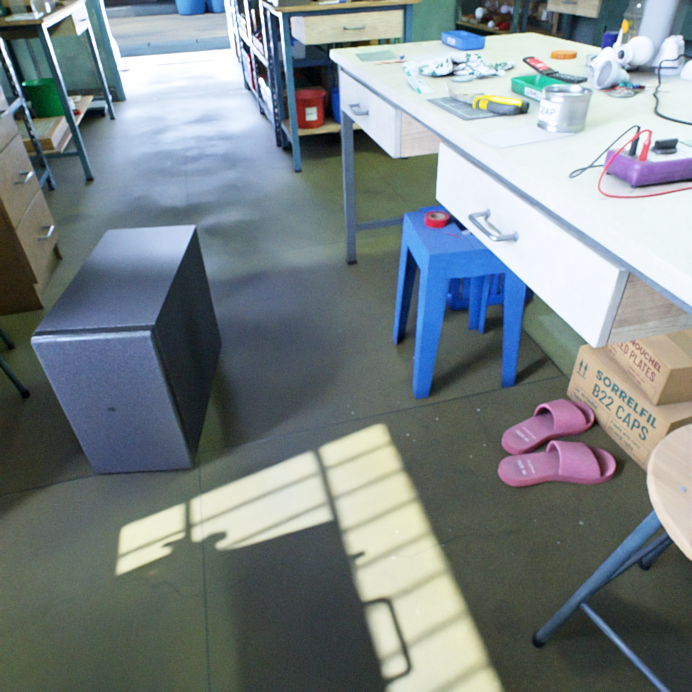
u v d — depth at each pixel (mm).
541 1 4318
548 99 888
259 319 1841
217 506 1229
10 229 1762
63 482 1303
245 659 962
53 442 1412
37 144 2825
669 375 1143
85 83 4505
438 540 1138
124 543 1161
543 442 1333
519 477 1227
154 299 1166
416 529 1161
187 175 3052
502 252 897
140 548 1150
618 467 1275
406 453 1335
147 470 1305
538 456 1278
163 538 1168
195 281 1436
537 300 1870
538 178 742
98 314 1126
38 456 1374
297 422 1436
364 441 1372
